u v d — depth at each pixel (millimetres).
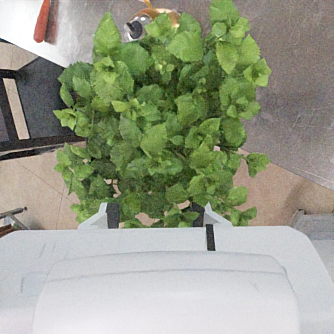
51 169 2593
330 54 643
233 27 199
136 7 878
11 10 1181
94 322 67
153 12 697
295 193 1554
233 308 69
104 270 74
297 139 706
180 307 68
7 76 2288
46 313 67
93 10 964
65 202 2568
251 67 207
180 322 68
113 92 246
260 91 733
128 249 182
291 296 72
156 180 259
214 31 198
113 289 69
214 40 219
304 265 174
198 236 195
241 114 215
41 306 68
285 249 186
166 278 72
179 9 808
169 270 74
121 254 80
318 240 1294
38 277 163
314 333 149
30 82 2234
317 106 673
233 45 233
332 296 156
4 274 159
